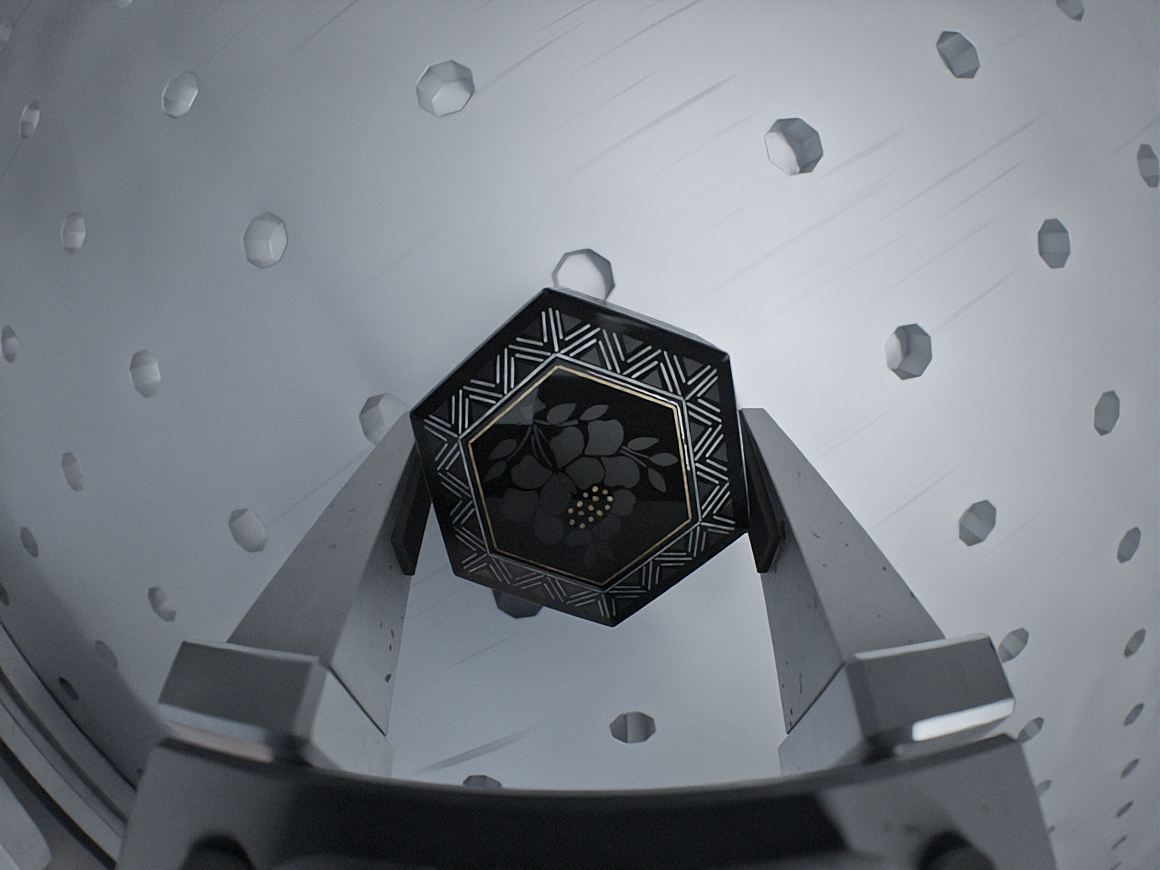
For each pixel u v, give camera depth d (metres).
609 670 0.134
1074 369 0.108
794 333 0.112
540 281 0.112
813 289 0.109
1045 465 0.115
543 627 0.132
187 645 0.056
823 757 0.058
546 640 0.133
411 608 0.133
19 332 0.122
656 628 0.130
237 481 0.128
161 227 0.112
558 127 0.104
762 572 0.089
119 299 0.117
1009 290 0.105
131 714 0.157
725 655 0.132
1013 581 0.123
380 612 0.078
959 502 0.119
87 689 0.158
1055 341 0.107
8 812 0.118
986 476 0.117
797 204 0.105
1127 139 0.091
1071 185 0.097
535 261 0.111
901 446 0.116
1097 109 0.090
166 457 0.128
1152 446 0.111
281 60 0.102
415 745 0.146
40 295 0.118
